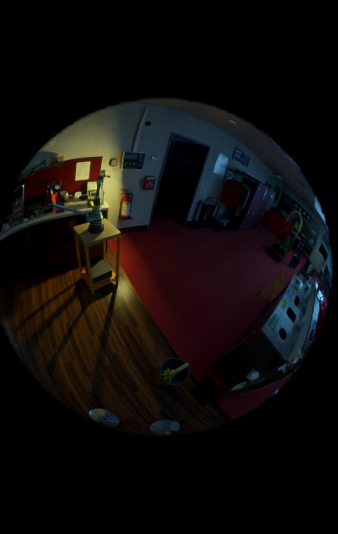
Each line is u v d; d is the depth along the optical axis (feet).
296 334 3.118
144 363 4.796
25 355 3.133
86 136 4.460
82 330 5.068
